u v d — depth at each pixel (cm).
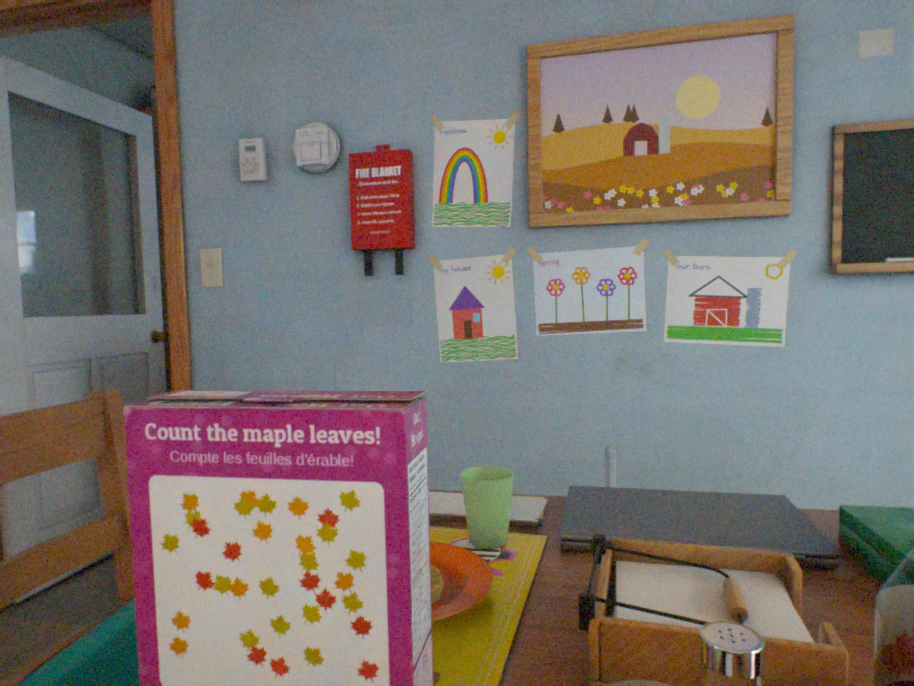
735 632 37.3
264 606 39.4
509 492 80.3
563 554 79.3
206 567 40.0
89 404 90.6
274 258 178.3
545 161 158.1
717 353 152.7
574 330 160.2
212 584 40.0
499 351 165.1
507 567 74.8
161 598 40.7
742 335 151.0
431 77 164.1
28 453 81.4
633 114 152.4
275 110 174.9
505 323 164.2
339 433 37.7
